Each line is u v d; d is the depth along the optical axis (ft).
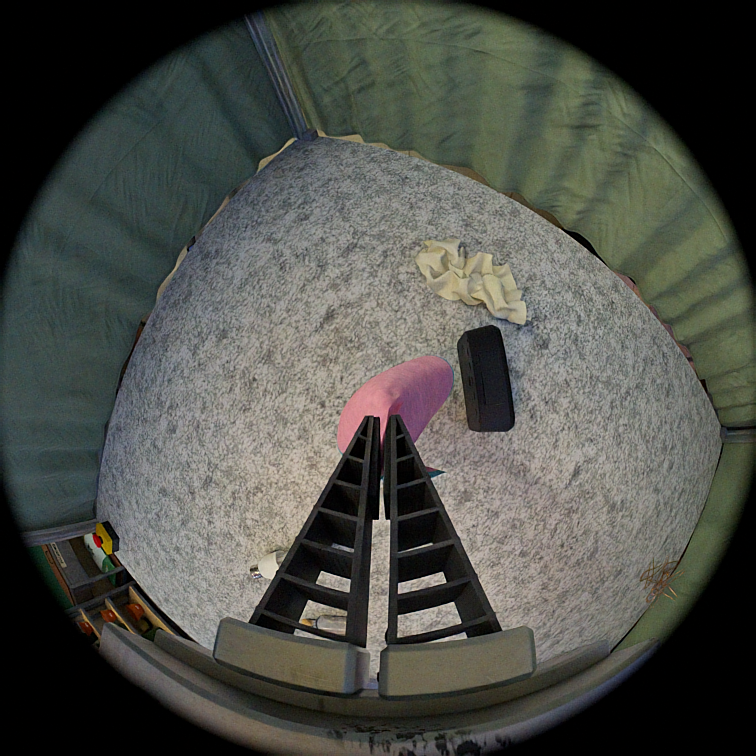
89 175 0.439
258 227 1.462
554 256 1.268
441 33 0.382
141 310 1.416
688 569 0.606
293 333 1.341
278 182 1.509
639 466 1.060
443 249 1.257
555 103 0.541
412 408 0.406
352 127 1.444
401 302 1.309
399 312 1.304
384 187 1.415
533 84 0.485
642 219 0.726
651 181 0.490
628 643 0.631
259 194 1.511
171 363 1.406
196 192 1.263
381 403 0.314
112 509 1.349
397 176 1.421
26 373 0.526
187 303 1.447
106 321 1.157
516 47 0.296
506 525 1.129
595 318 1.203
